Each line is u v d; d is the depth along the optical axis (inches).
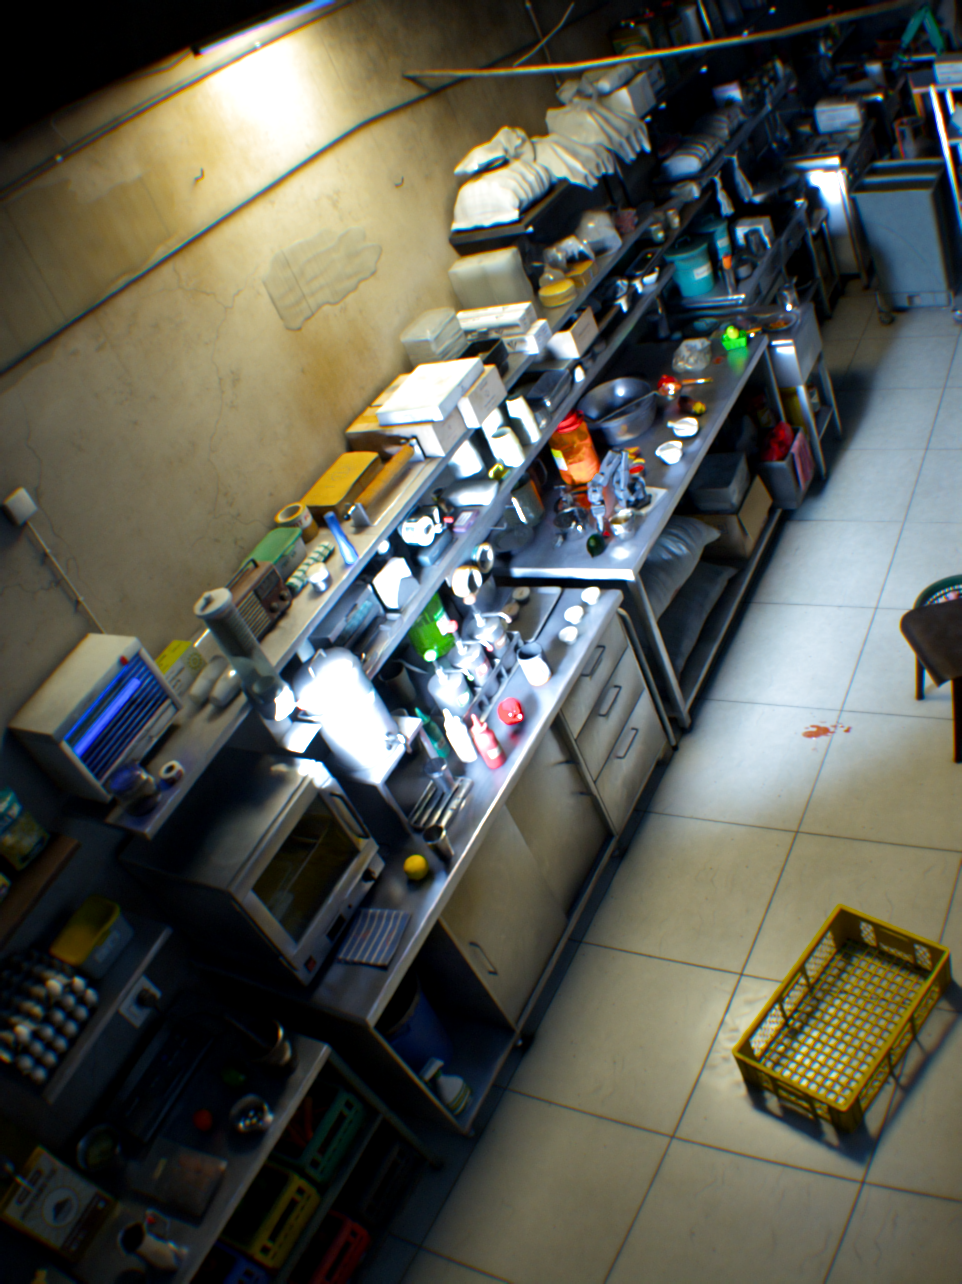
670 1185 118.49
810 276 248.88
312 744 142.12
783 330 194.86
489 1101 135.56
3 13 83.63
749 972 136.77
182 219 117.57
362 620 131.82
